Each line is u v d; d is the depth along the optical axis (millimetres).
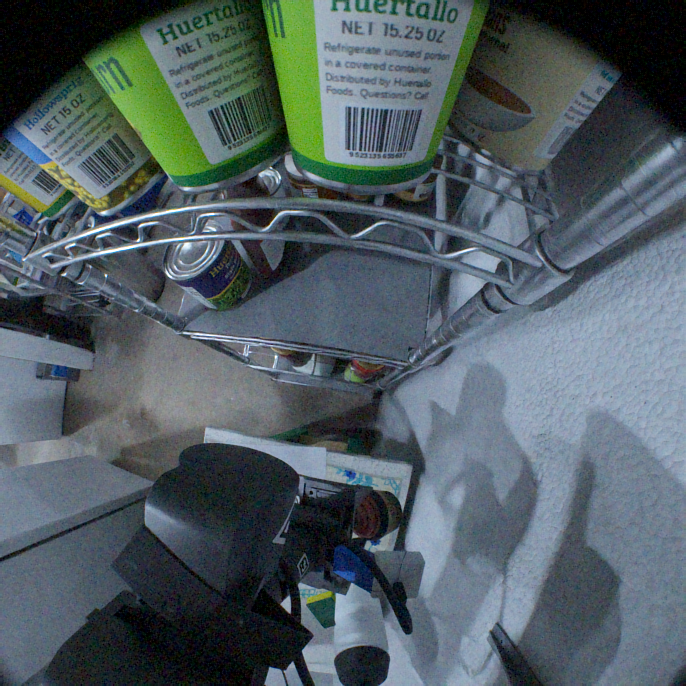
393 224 93
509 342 222
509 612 136
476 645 152
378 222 95
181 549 62
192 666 53
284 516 94
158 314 295
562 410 142
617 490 85
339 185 81
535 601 117
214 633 58
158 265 1178
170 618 54
